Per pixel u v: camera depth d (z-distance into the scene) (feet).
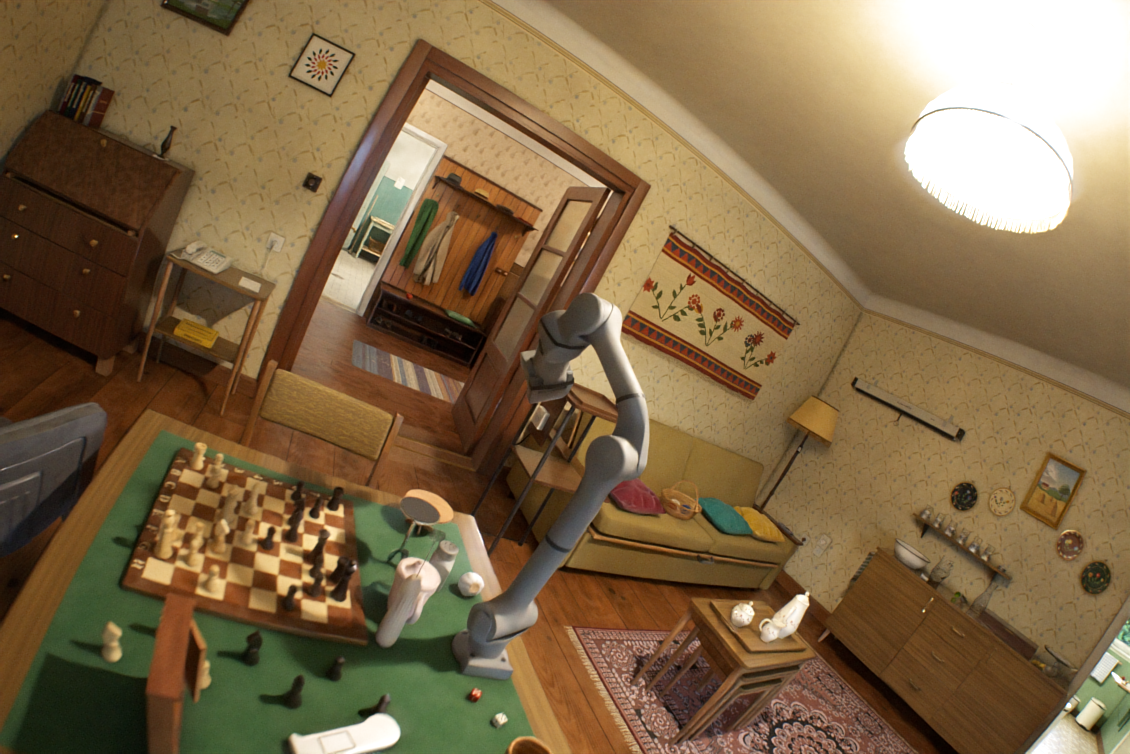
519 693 2.380
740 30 5.887
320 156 7.438
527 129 8.636
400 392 12.587
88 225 5.061
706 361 11.943
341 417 4.794
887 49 4.488
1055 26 2.492
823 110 6.622
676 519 9.377
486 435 10.800
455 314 17.961
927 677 7.293
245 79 6.496
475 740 1.931
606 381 11.038
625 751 4.829
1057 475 7.517
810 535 12.643
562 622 6.960
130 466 2.220
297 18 6.465
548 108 8.603
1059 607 6.352
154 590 1.635
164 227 6.298
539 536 8.588
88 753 0.844
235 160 6.887
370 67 7.235
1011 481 8.488
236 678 1.564
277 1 6.219
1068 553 6.648
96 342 5.578
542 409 7.210
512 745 1.747
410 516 2.722
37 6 3.435
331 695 1.778
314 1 6.462
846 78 5.527
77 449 2.106
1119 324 5.267
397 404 11.754
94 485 1.906
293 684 1.609
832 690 7.876
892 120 5.718
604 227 9.904
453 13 7.392
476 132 16.713
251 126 6.810
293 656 1.861
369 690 1.922
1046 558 7.075
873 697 8.092
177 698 0.940
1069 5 2.195
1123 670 9.139
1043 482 7.765
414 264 17.432
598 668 6.215
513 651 2.704
